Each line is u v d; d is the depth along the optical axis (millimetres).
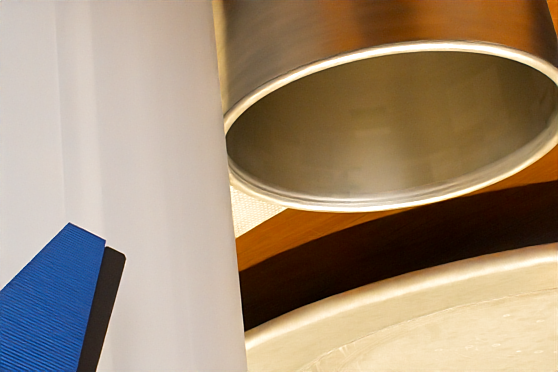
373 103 218
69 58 137
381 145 216
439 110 215
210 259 145
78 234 105
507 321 414
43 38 136
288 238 365
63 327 92
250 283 392
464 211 361
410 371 451
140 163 139
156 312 133
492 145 208
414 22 171
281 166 209
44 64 135
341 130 216
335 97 217
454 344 429
